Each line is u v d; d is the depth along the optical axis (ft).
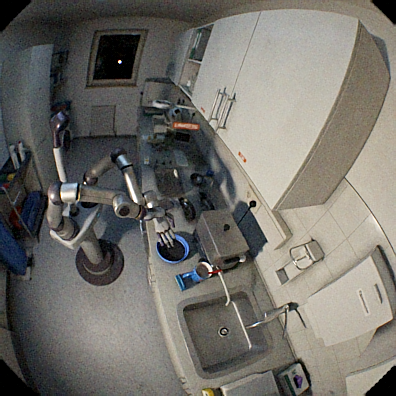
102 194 2.114
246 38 1.642
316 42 0.810
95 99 8.540
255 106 1.747
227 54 2.123
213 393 1.361
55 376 1.299
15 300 2.511
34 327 2.334
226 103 2.080
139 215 2.327
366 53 0.519
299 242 2.454
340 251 1.739
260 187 1.783
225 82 2.272
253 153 1.861
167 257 3.101
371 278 0.976
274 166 1.580
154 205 3.015
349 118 1.025
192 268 3.081
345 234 1.696
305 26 0.816
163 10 4.493
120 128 10.637
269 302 2.844
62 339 2.674
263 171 1.730
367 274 1.039
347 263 1.599
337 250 1.788
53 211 1.962
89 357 2.669
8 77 1.769
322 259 2.007
